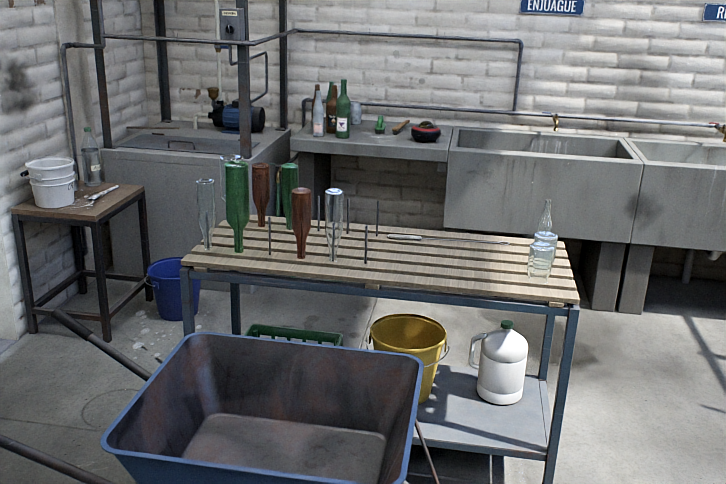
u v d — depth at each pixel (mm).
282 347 2174
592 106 3939
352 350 2143
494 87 3988
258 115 3989
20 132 3147
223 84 4233
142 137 3870
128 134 4129
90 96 3686
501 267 2271
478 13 3872
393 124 4058
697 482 2494
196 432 2115
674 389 3053
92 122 3727
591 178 3477
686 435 2749
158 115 4372
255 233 2481
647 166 3414
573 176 3488
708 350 3383
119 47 3952
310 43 4067
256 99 4013
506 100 4002
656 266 4194
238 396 2202
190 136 3956
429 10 3907
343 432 2145
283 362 2176
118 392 2891
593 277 3750
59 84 3408
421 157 3577
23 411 2749
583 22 3796
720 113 3845
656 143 3879
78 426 2673
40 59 3242
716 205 3425
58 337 3290
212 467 1628
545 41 3862
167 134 3982
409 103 4100
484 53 3933
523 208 3584
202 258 2257
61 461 1799
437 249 2398
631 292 3677
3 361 3081
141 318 3492
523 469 2528
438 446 2324
